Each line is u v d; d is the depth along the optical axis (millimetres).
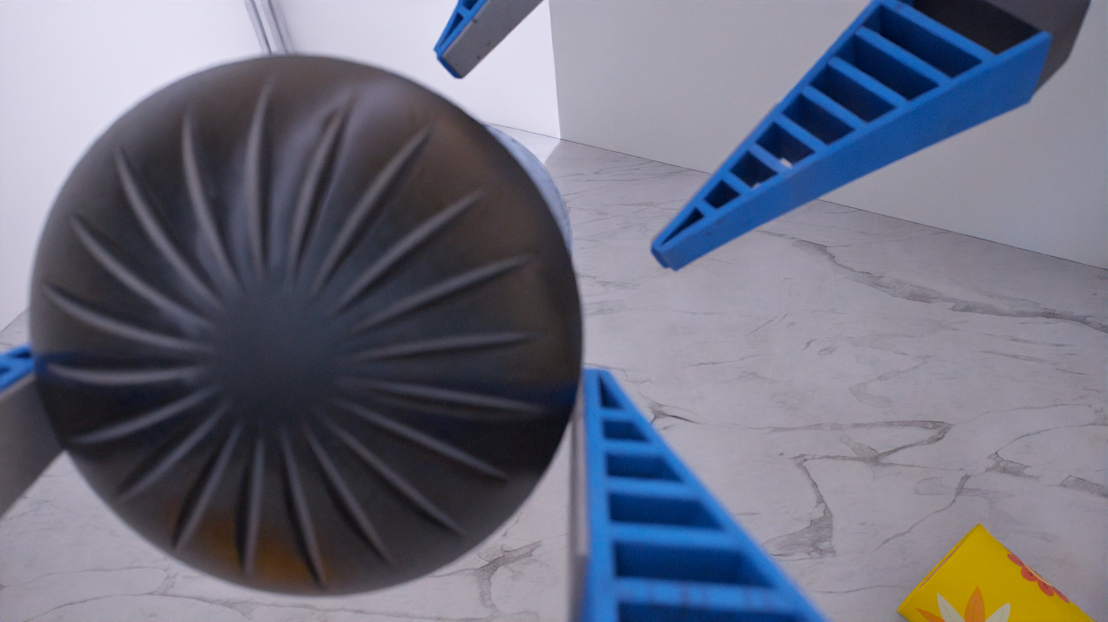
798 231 802
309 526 92
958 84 151
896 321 715
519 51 852
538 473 103
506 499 101
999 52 162
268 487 89
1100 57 610
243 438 88
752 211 171
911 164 756
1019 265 758
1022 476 603
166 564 580
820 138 179
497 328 91
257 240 85
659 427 648
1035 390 657
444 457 93
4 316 746
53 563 583
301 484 89
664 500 85
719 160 851
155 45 825
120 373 87
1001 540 568
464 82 919
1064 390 656
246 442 88
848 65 162
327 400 87
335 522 92
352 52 958
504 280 92
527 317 93
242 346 86
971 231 783
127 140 90
